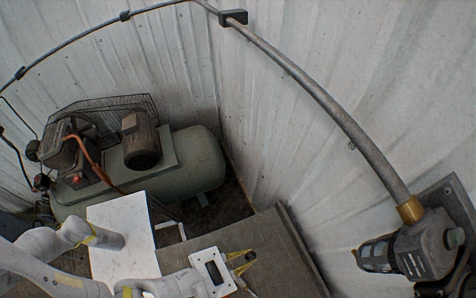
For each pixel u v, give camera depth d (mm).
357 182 305
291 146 531
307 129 420
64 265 1058
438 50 102
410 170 184
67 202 823
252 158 994
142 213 748
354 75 240
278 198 796
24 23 370
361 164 281
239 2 450
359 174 291
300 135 456
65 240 363
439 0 71
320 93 225
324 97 221
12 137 696
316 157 392
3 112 552
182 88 1186
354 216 332
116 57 813
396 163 209
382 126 220
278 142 610
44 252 208
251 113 760
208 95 1302
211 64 1063
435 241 86
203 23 870
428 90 131
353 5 180
